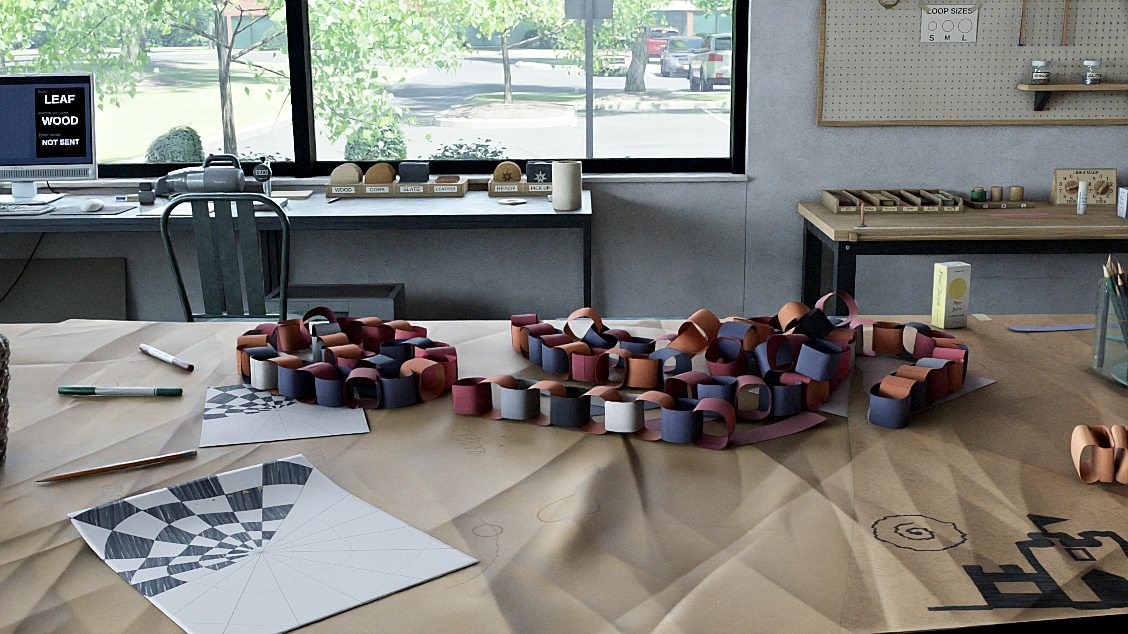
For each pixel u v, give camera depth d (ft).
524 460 4.795
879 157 14.395
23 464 4.795
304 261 14.753
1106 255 14.640
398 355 5.986
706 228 14.612
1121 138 14.314
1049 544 3.948
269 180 13.294
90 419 5.362
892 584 3.677
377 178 14.007
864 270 14.712
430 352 5.825
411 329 6.400
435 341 6.073
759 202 14.533
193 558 3.904
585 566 3.818
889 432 5.080
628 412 5.007
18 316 14.782
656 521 4.179
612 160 14.827
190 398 5.665
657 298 14.817
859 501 4.323
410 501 4.381
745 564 3.831
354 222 12.565
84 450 4.955
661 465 4.724
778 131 14.336
